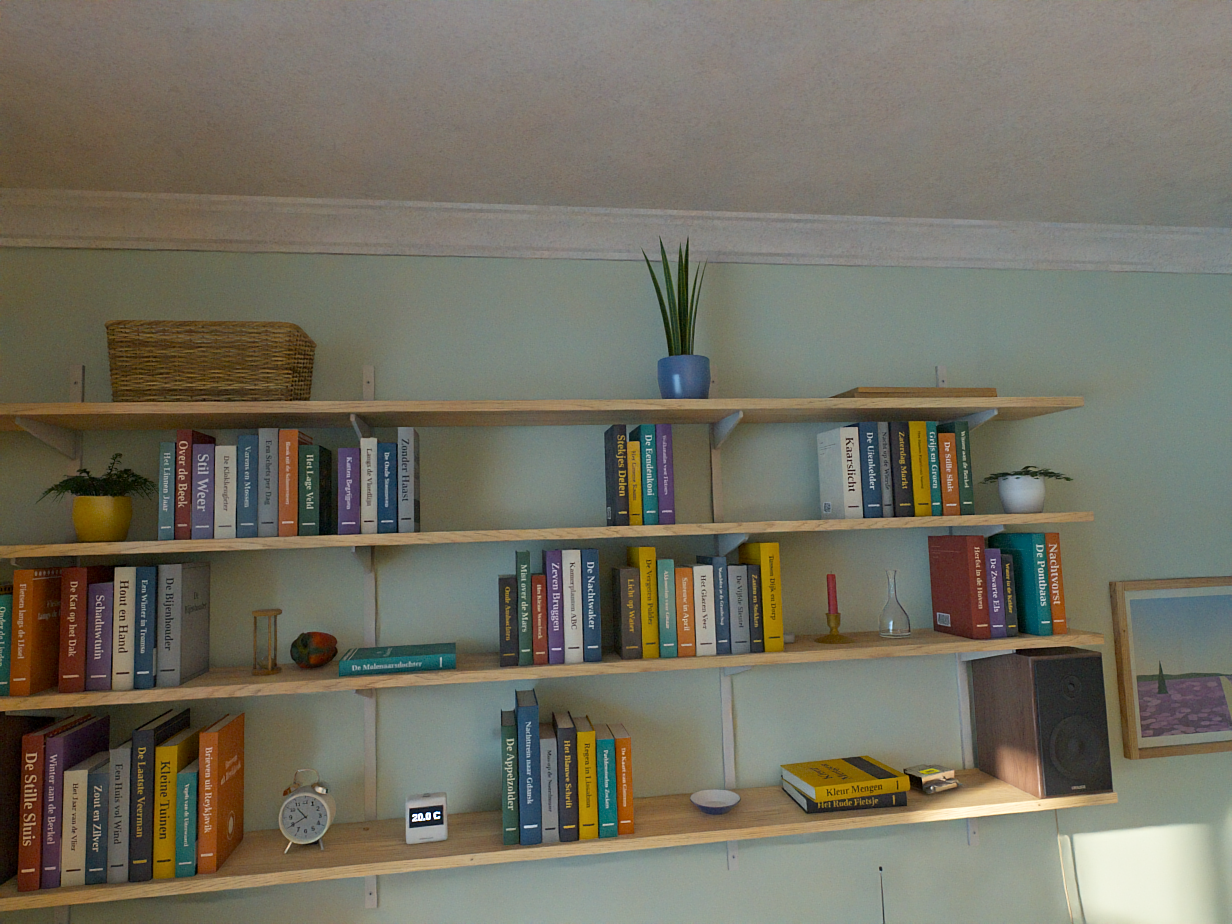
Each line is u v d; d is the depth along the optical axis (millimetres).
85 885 1385
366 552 1648
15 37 1119
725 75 1270
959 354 1983
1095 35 1195
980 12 1132
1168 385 2069
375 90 1281
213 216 1679
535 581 1556
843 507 1673
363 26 1120
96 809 1399
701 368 1689
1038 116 1433
